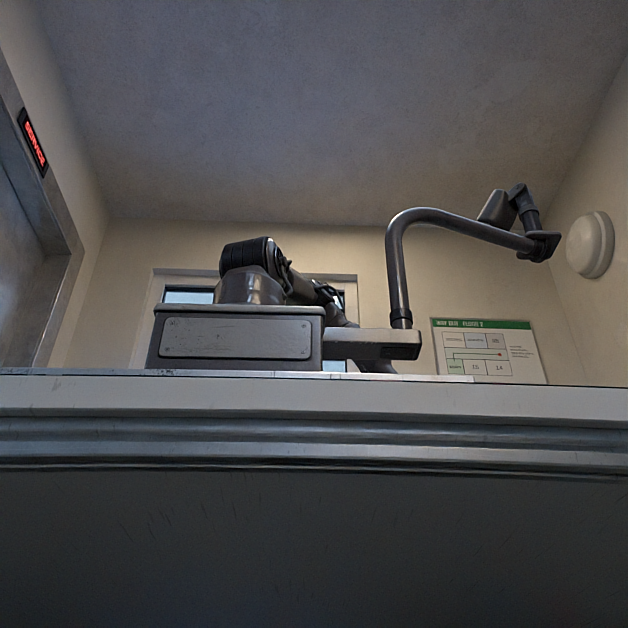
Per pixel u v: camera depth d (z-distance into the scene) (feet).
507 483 1.881
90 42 6.830
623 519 2.101
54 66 6.948
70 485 1.916
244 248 2.754
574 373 7.540
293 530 2.279
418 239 8.881
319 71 7.043
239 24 6.627
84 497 2.000
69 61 7.015
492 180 8.319
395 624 3.608
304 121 7.575
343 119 7.548
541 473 1.554
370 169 8.168
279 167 8.153
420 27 6.640
